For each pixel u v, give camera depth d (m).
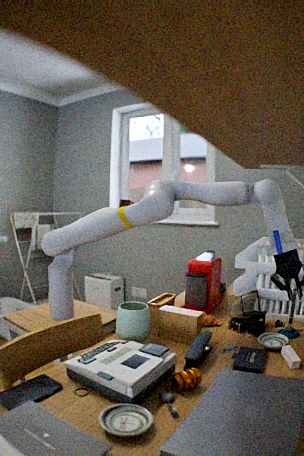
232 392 0.500
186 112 0.234
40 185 2.888
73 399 0.495
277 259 0.773
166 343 0.797
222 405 0.458
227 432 0.375
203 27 0.103
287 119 0.224
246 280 0.982
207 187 0.798
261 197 0.750
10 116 2.417
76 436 0.356
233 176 2.154
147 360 0.570
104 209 0.880
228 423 0.400
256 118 0.234
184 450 0.337
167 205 0.788
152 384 0.540
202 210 2.485
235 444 0.340
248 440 0.345
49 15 0.087
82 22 0.097
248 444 0.334
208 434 0.375
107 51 0.127
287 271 0.778
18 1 0.071
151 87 0.180
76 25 0.099
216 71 0.149
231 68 0.143
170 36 0.113
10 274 2.571
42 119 2.803
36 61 1.962
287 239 0.749
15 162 2.559
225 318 0.988
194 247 2.339
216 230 2.245
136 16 0.095
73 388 0.537
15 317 0.960
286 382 0.508
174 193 0.842
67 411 0.450
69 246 0.936
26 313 1.016
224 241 2.219
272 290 0.939
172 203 0.797
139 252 2.584
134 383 0.482
